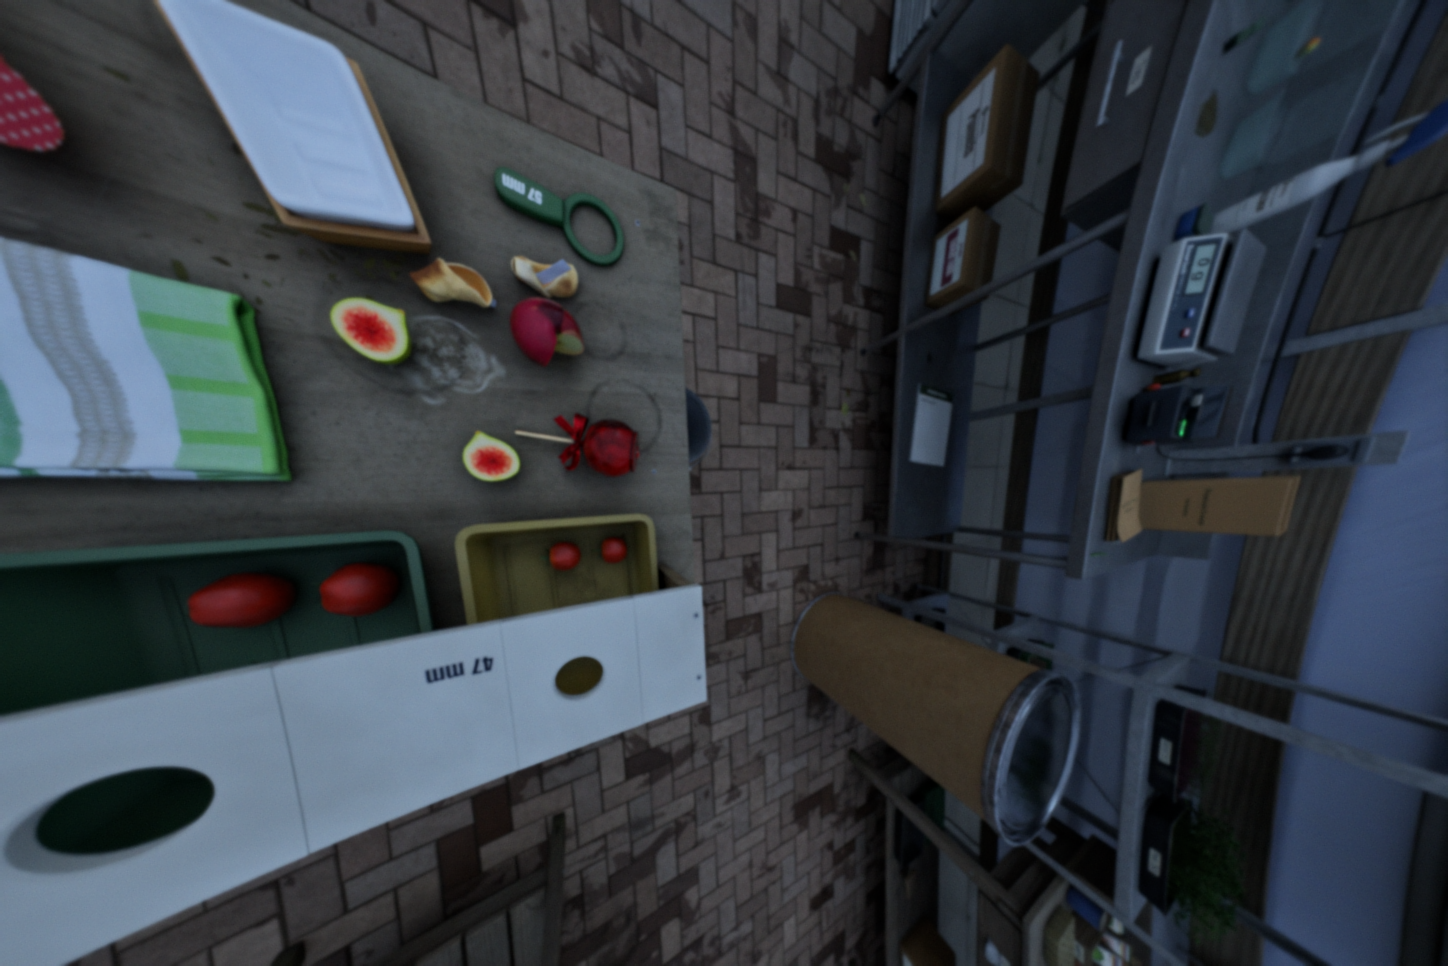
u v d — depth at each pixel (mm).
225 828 220
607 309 413
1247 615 1191
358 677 236
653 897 1516
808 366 1560
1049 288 1531
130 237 270
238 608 275
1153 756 1154
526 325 326
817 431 1635
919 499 1684
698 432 1182
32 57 255
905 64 1504
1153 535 1255
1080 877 1401
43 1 256
